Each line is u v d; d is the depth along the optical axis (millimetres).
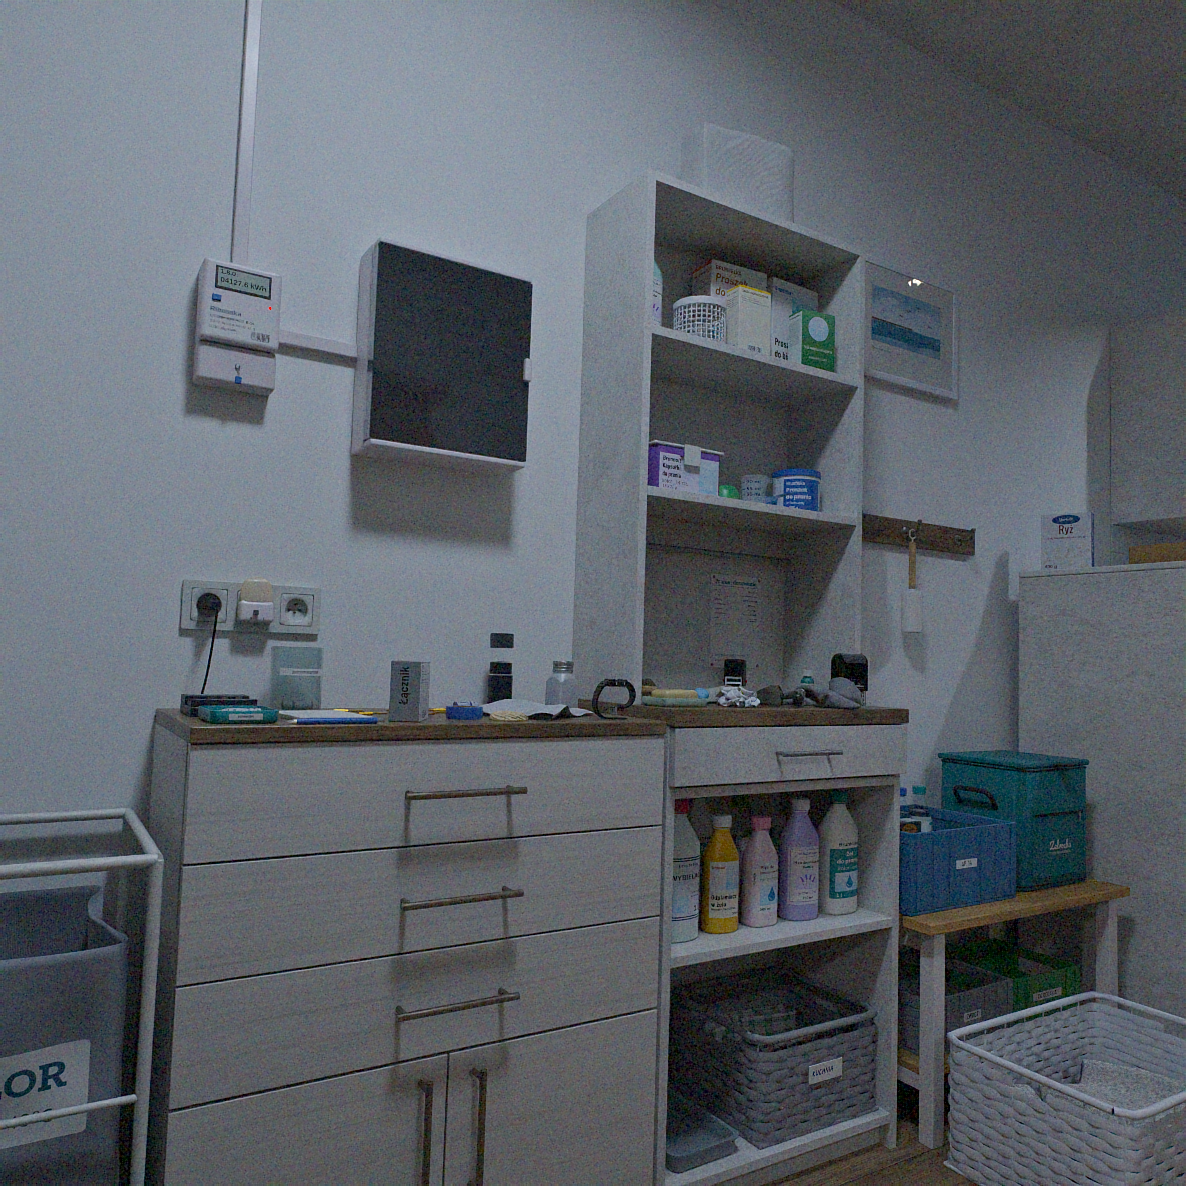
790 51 2281
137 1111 1090
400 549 1696
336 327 1649
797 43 2295
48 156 1420
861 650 2333
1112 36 2465
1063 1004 1996
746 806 1980
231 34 1572
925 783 2442
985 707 2589
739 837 1955
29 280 1401
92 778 1419
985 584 2610
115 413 1456
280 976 1211
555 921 1430
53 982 1072
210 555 1522
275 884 1212
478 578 1778
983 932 2478
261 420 1574
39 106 1417
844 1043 1802
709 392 2091
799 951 2075
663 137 2059
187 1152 1144
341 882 1258
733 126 2171
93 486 1435
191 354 1519
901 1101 2037
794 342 2017
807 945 2056
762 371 1942
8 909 1334
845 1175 1734
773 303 2059
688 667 2029
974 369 2622
